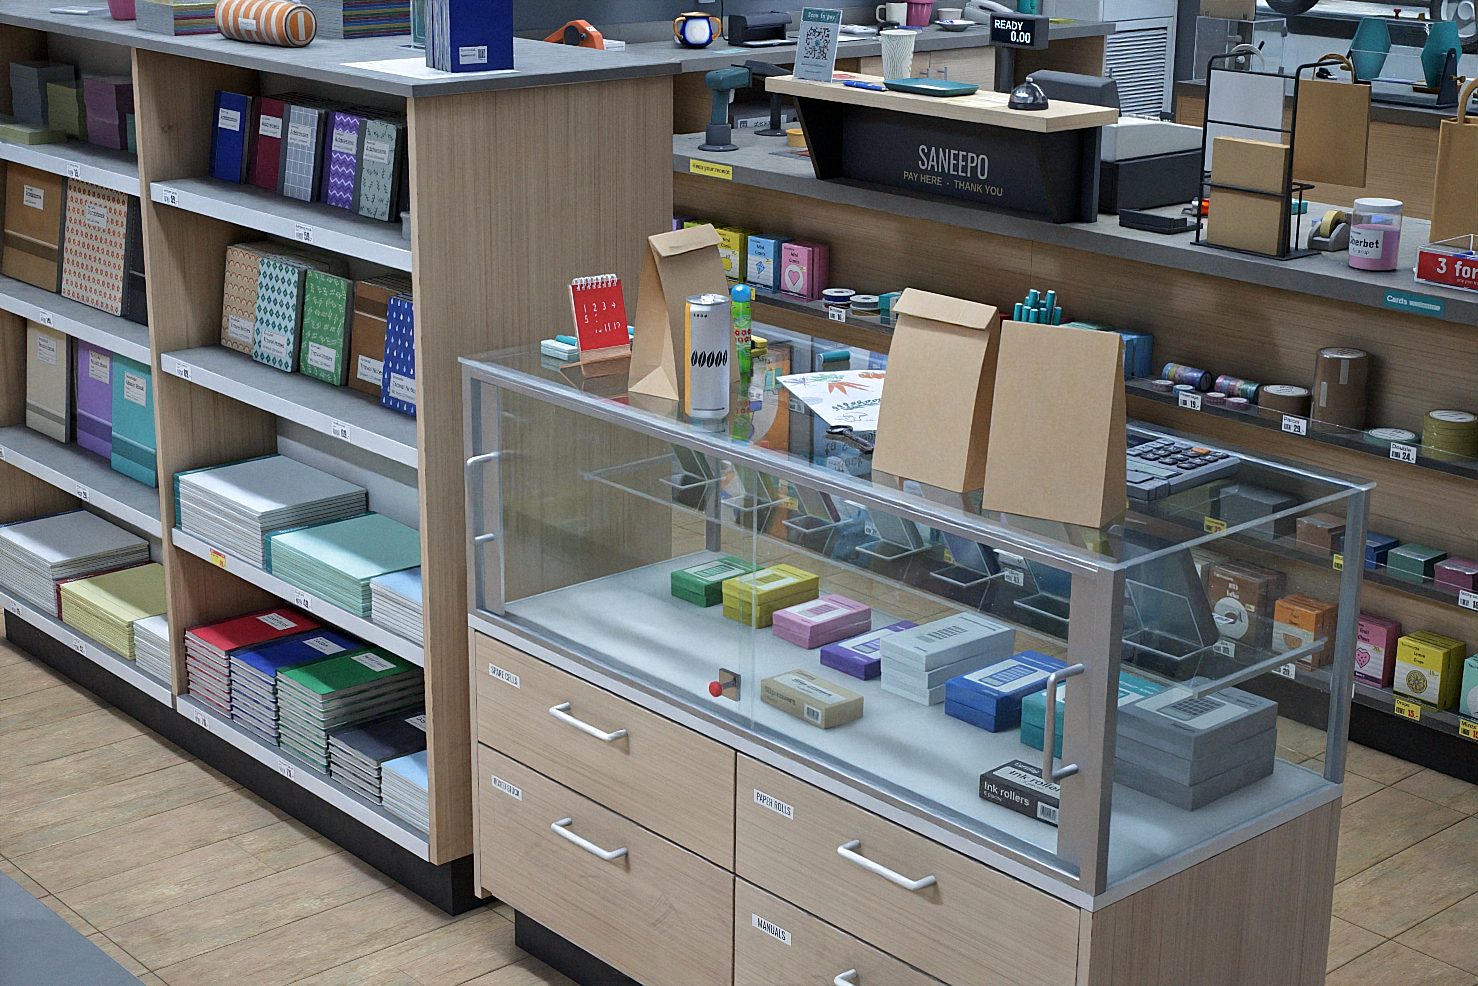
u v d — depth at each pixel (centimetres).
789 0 837.4
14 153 429.1
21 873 379.3
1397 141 650.3
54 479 442.5
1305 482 444.7
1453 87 651.2
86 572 458.5
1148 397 456.4
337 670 390.8
